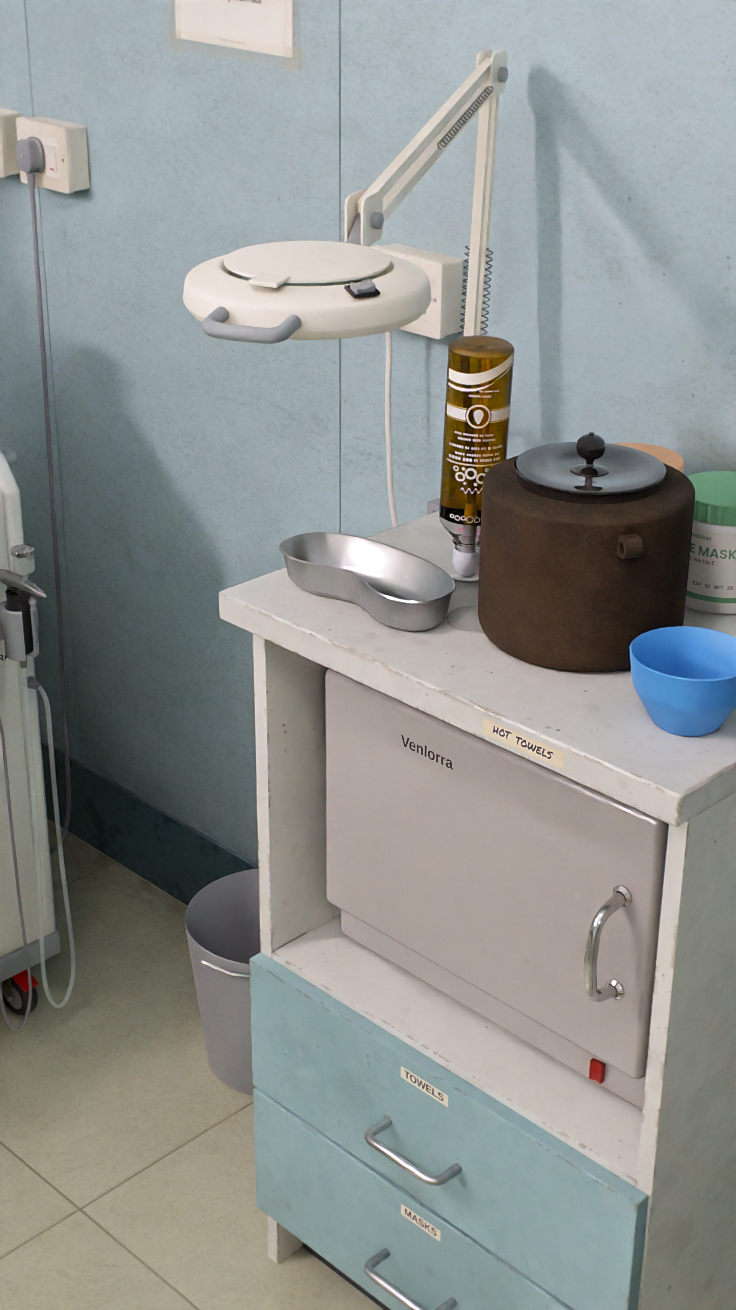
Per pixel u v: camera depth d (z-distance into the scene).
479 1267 1.790
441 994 1.852
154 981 2.611
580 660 1.577
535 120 1.845
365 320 1.359
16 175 2.527
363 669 1.629
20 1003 2.516
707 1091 1.614
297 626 1.681
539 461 1.610
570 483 1.558
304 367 2.216
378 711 1.732
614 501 1.543
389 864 1.794
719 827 1.471
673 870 1.457
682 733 1.483
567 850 1.602
